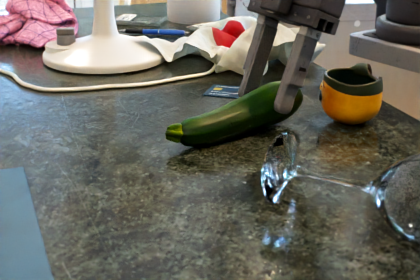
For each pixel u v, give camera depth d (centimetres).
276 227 68.1
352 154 84.7
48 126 93.8
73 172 80.1
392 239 65.9
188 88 109.0
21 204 72.0
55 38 134.4
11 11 139.2
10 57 126.1
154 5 170.0
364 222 68.9
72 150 86.1
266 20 92.3
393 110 99.3
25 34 131.6
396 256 63.1
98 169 80.8
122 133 91.3
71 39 122.5
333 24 87.8
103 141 88.8
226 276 60.1
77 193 75.1
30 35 131.5
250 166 81.5
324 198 73.8
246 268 61.3
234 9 289.5
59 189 76.0
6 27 134.1
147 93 106.7
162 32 140.9
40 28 134.3
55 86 110.1
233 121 87.0
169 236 66.5
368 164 81.9
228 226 68.3
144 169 80.8
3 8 514.1
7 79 113.6
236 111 87.7
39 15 136.6
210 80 112.9
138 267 61.5
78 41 123.0
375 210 71.3
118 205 72.4
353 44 109.1
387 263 62.0
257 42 92.5
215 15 152.5
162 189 75.9
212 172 80.0
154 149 86.3
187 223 68.8
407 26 102.7
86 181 77.8
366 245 64.9
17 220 68.8
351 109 90.9
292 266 61.6
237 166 81.5
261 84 110.8
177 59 124.6
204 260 62.5
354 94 90.1
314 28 88.1
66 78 114.1
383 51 104.7
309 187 76.3
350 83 97.1
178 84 110.9
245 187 76.3
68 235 66.7
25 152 85.5
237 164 82.0
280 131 91.8
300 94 93.0
